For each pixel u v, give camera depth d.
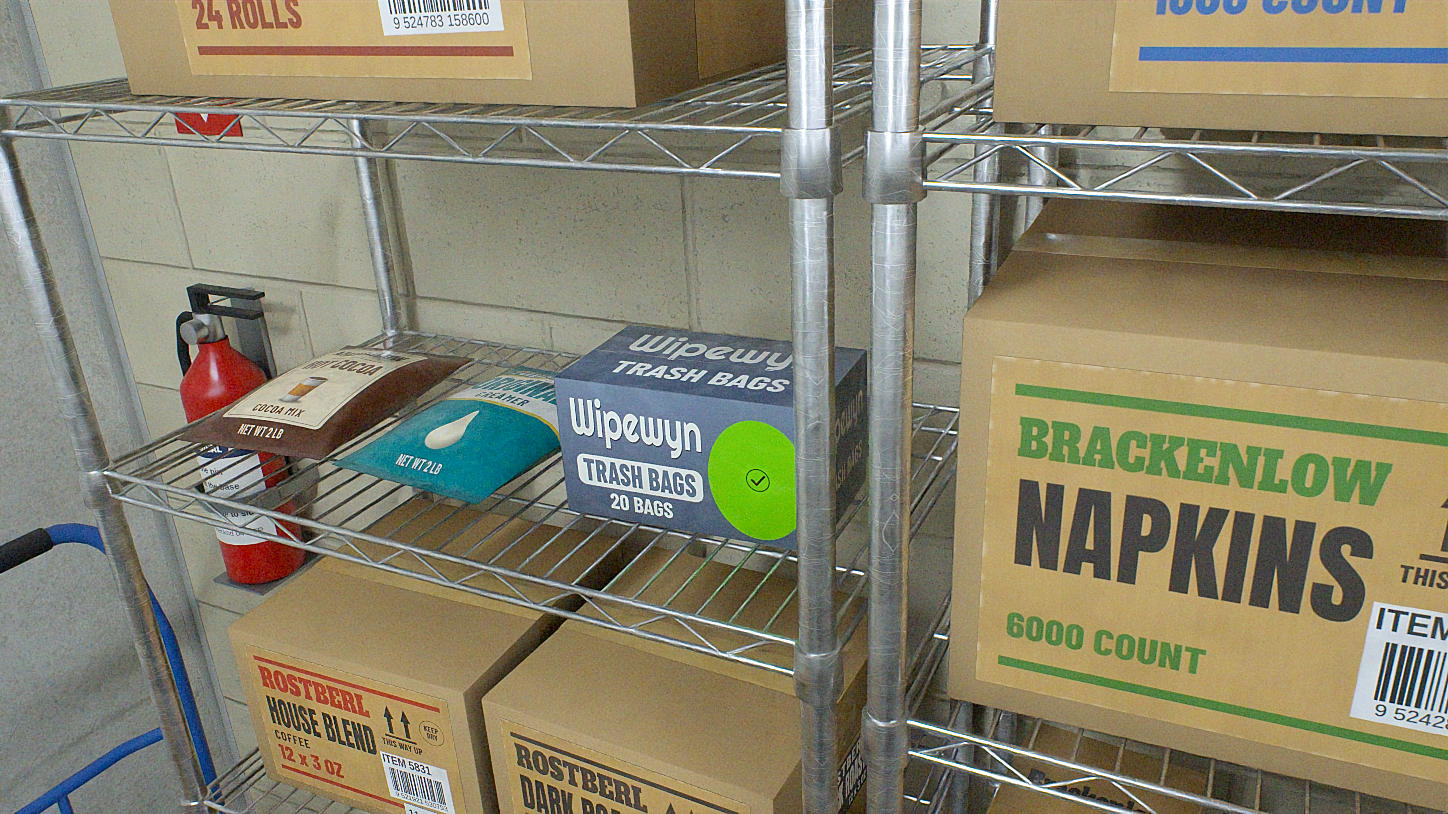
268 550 1.578
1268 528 0.608
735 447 0.832
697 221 1.180
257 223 1.480
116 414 1.738
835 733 0.757
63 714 1.727
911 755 0.733
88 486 1.033
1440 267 0.678
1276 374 0.576
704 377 0.861
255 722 1.188
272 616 1.157
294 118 1.379
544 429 0.995
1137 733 0.692
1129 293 0.660
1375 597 0.599
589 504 0.912
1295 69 0.513
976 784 1.302
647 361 0.899
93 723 1.777
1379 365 0.554
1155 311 0.629
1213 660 0.652
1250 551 0.618
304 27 0.775
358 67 0.768
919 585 1.231
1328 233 0.758
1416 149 0.481
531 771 1.021
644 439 0.863
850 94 1.054
